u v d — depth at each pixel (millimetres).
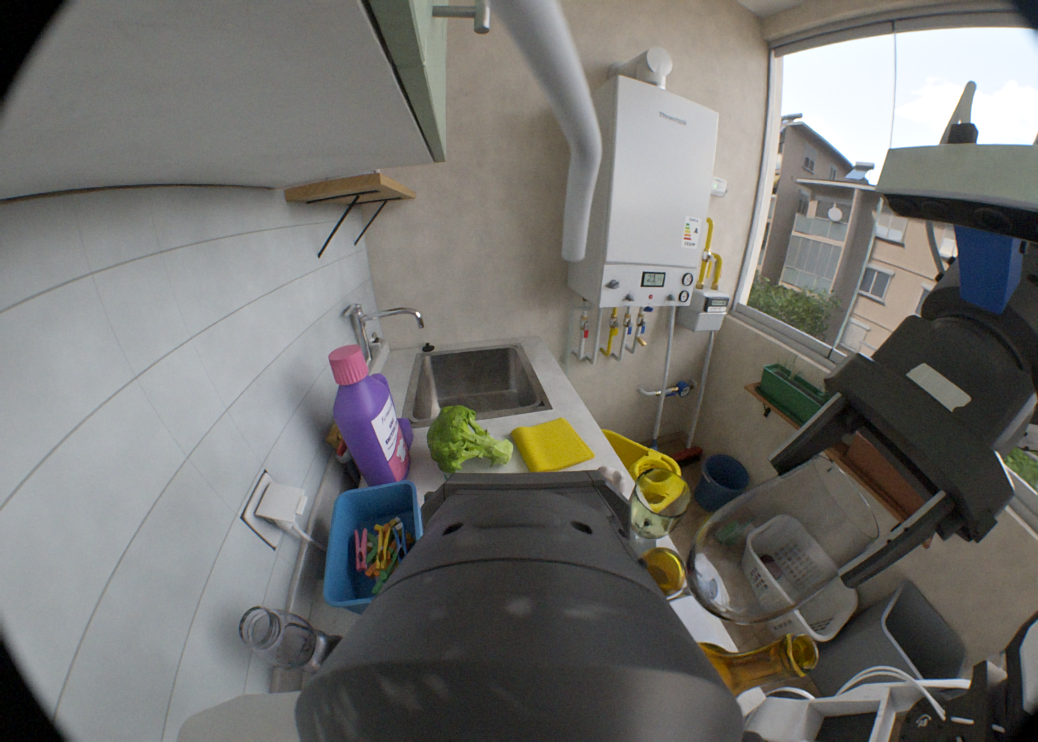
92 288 70
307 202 433
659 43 669
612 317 1152
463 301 1038
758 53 703
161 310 148
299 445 394
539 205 930
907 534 55
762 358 1210
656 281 873
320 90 103
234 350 262
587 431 684
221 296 237
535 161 846
